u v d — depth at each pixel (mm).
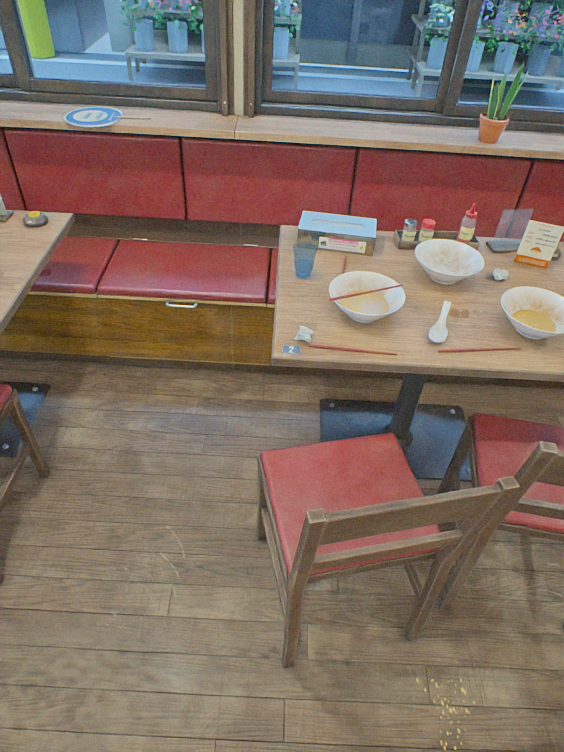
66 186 2151
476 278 1660
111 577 1632
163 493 1858
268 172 2089
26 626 1515
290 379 2303
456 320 1497
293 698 1417
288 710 1395
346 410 2170
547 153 1895
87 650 1477
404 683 1455
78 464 1929
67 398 2160
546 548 1774
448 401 2252
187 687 1423
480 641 1546
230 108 1976
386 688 1444
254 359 2241
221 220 2237
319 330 1435
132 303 2056
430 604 1399
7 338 2198
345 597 1622
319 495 1357
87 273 2053
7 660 1448
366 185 2114
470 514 1039
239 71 1896
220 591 1617
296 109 2000
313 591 1631
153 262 2131
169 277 2060
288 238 1783
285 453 1450
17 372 2253
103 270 2090
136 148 2038
